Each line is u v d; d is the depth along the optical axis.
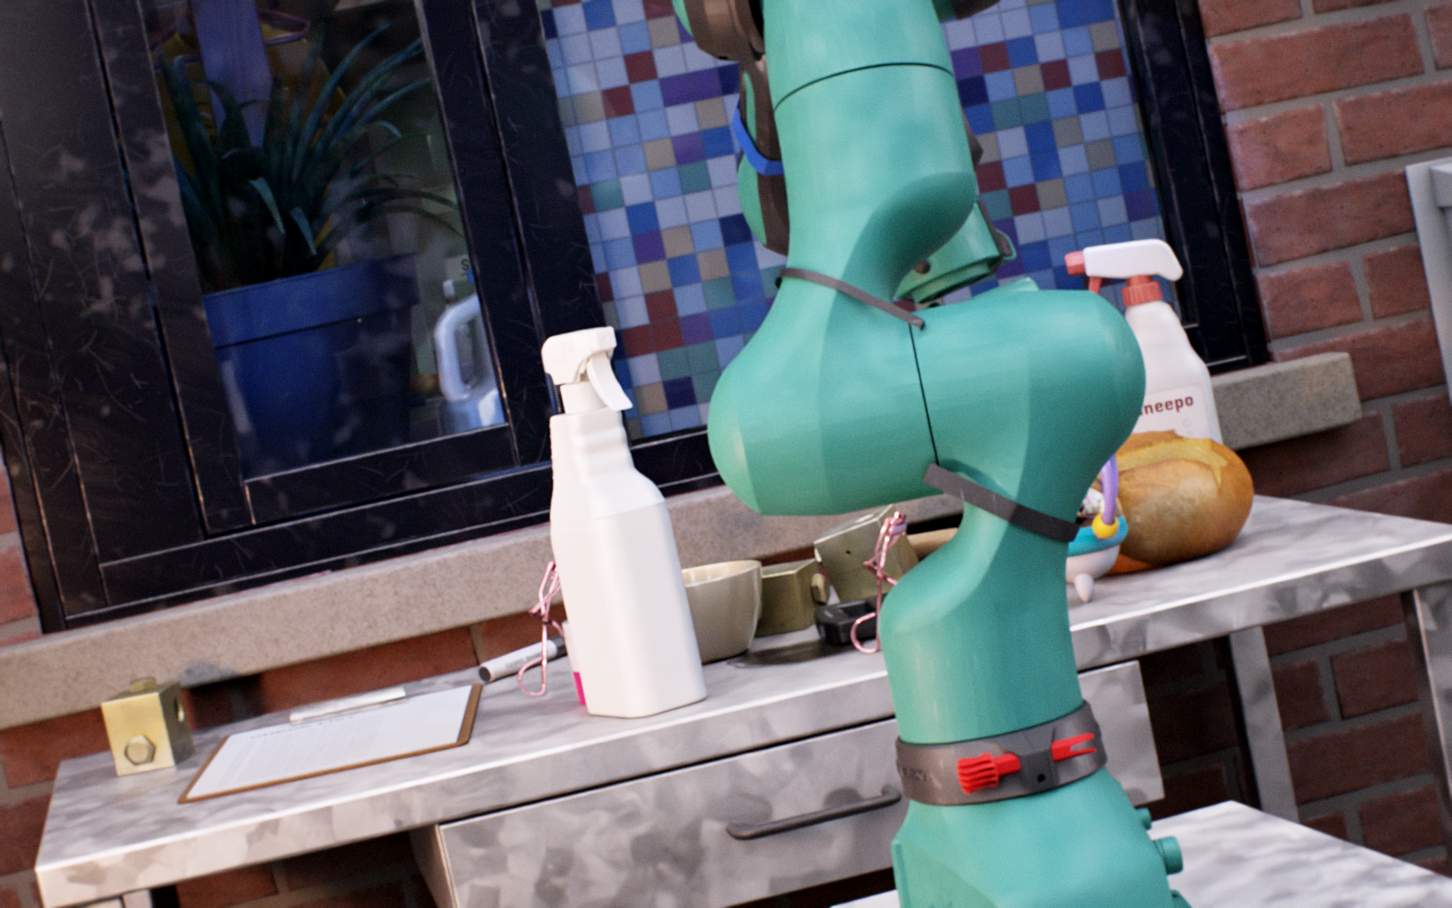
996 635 1.789
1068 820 1.766
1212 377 2.967
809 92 1.831
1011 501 1.779
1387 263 2.993
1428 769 3.023
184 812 2.325
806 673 2.384
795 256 1.830
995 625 1.788
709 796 2.303
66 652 2.734
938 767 1.800
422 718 2.533
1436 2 2.994
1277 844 1.978
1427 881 1.807
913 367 1.782
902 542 2.708
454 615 2.795
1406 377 3.001
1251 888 1.881
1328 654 3.001
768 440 1.790
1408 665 3.013
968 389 1.776
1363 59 2.981
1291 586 2.375
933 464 1.786
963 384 1.776
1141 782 2.364
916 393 1.778
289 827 2.243
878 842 2.328
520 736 2.364
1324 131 2.975
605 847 2.290
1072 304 1.797
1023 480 1.779
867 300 1.794
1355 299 2.989
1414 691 3.015
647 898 2.297
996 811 1.778
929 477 1.787
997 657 1.790
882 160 1.809
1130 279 2.822
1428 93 2.994
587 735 2.303
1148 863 1.749
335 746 2.476
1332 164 2.981
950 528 2.926
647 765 2.289
